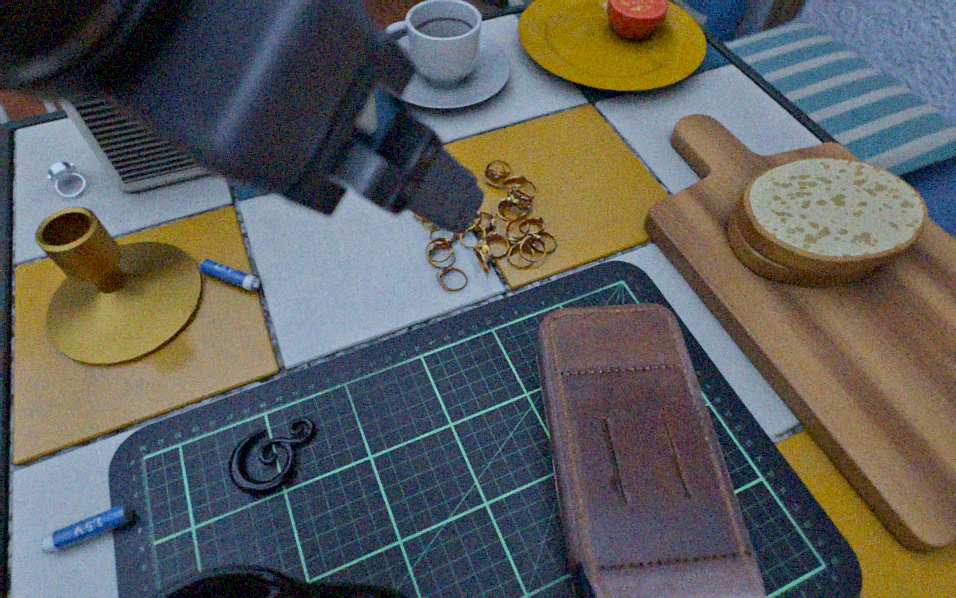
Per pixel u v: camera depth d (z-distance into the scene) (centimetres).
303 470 32.6
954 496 30.7
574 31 57.5
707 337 38.2
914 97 87.0
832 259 35.7
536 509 31.5
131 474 32.3
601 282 40.3
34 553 30.2
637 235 43.1
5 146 47.6
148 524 30.8
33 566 29.8
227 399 34.9
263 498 31.6
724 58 56.1
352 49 12.4
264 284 40.1
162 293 38.4
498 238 42.6
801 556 30.3
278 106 11.5
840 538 30.8
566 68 52.3
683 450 29.3
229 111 11.1
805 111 83.3
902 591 29.7
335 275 40.7
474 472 32.6
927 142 81.8
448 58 48.4
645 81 51.3
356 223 43.4
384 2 194.8
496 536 30.7
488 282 40.5
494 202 44.8
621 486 28.4
